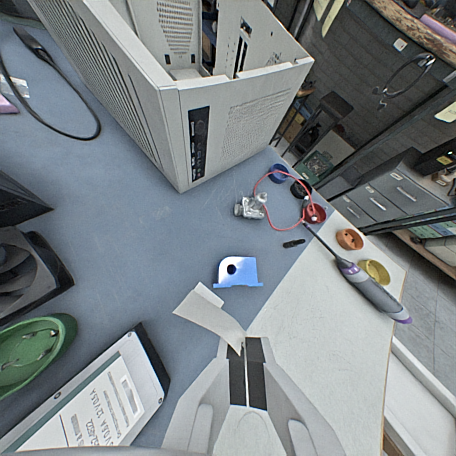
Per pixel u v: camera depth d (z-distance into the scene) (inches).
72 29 8.07
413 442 17.20
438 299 58.88
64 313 7.74
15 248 7.85
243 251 11.69
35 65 12.71
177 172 9.57
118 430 6.38
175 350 8.31
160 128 7.04
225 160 12.99
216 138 9.60
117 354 6.99
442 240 54.20
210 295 9.74
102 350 7.63
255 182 15.05
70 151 10.90
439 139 51.84
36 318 6.96
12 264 7.49
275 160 17.33
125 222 10.05
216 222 12.00
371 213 48.93
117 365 6.88
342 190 50.98
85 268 8.59
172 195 11.80
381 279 14.31
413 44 30.43
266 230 13.12
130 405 6.63
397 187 40.49
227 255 11.18
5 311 6.77
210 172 12.66
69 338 7.26
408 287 57.54
